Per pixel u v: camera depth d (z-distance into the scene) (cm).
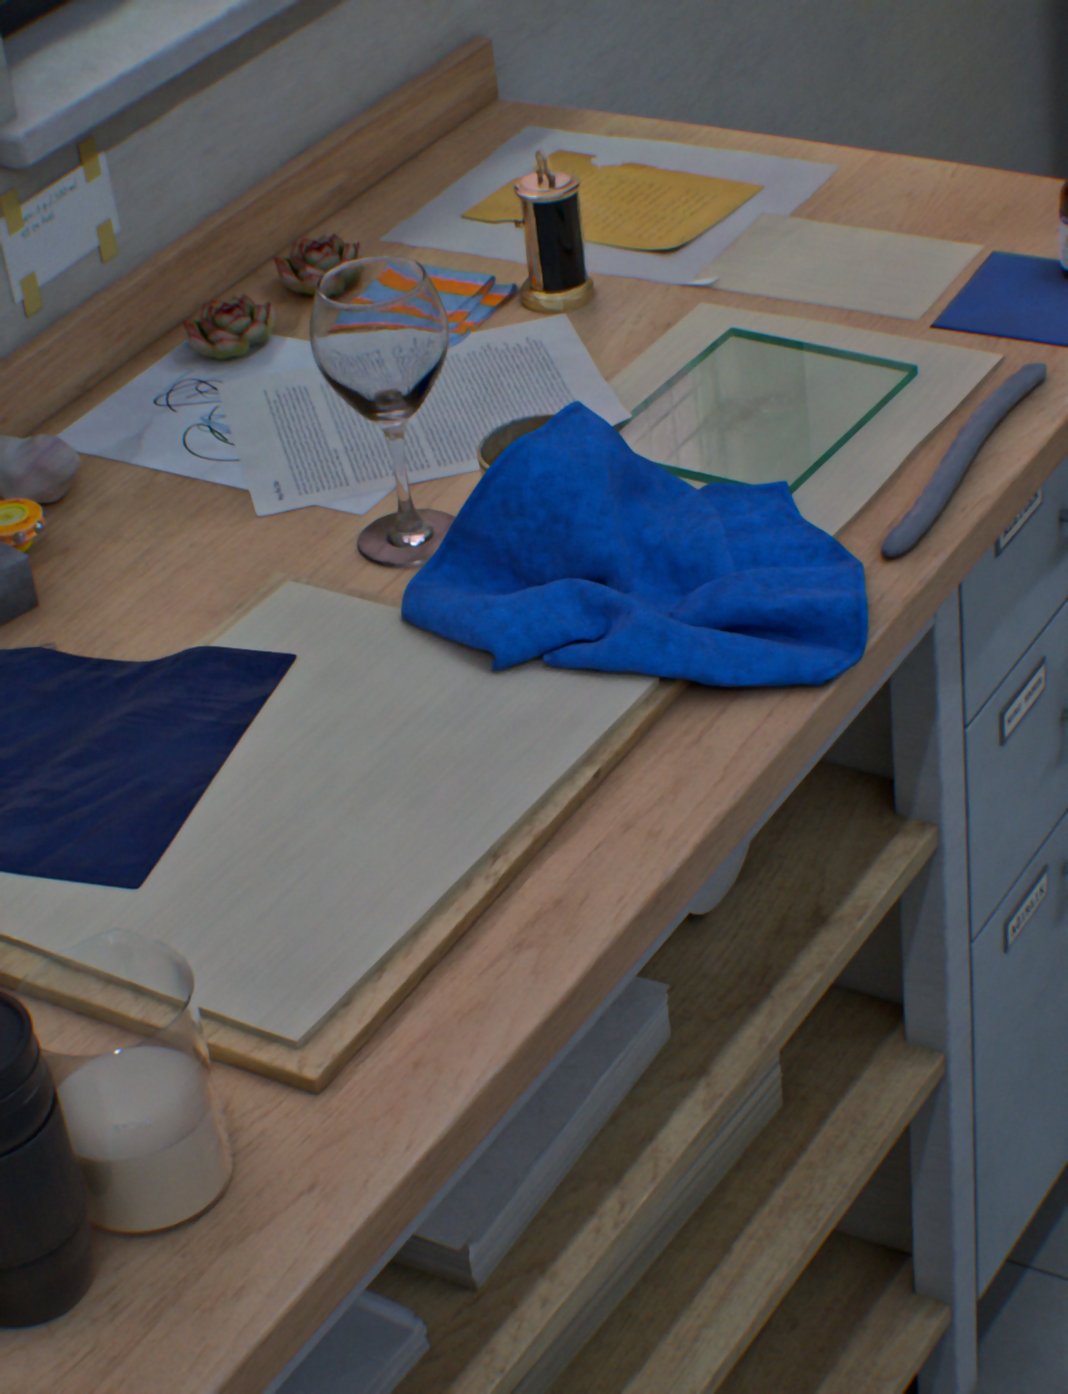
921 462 201.1
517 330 224.7
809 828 211.0
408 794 172.1
